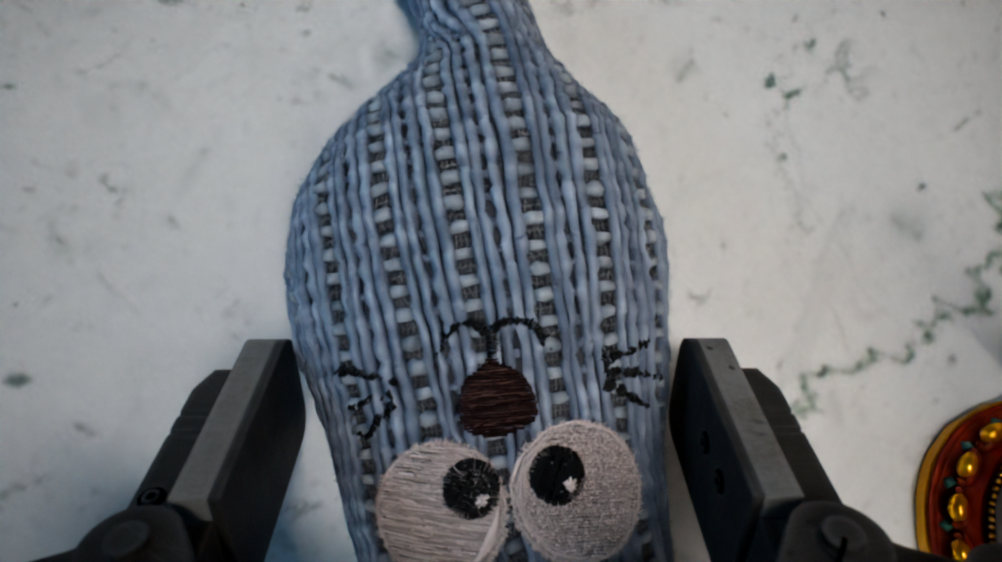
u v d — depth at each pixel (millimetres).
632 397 113
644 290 114
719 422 102
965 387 147
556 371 109
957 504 132
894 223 152
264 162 143
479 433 107
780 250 149
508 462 108
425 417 107
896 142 156
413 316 106
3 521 126
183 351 134
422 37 136
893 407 144
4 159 138
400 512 108
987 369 148
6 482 127
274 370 111
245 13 148
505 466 108
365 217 109
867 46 160
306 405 134
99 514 128
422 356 107
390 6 152
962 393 146
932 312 149
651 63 154
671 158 151
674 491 137
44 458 129
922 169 155
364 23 150
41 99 141
